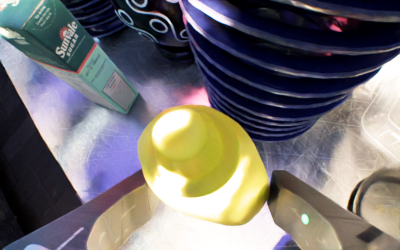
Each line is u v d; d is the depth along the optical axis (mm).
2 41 380
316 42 64
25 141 1412
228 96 147
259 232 227
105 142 279
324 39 64
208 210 95
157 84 282
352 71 78
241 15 71
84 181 274
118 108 261
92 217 79
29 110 319
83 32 155
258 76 106
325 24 146
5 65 359
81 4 225
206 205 93
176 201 94
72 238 67
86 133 287
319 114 134
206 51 113
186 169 66
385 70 232
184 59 265
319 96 99
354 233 62
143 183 106
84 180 274
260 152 243
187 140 60
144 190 105
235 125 99
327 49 63
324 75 81
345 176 220
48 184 1304
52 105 310
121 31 311
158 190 98
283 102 120
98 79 199
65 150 289
